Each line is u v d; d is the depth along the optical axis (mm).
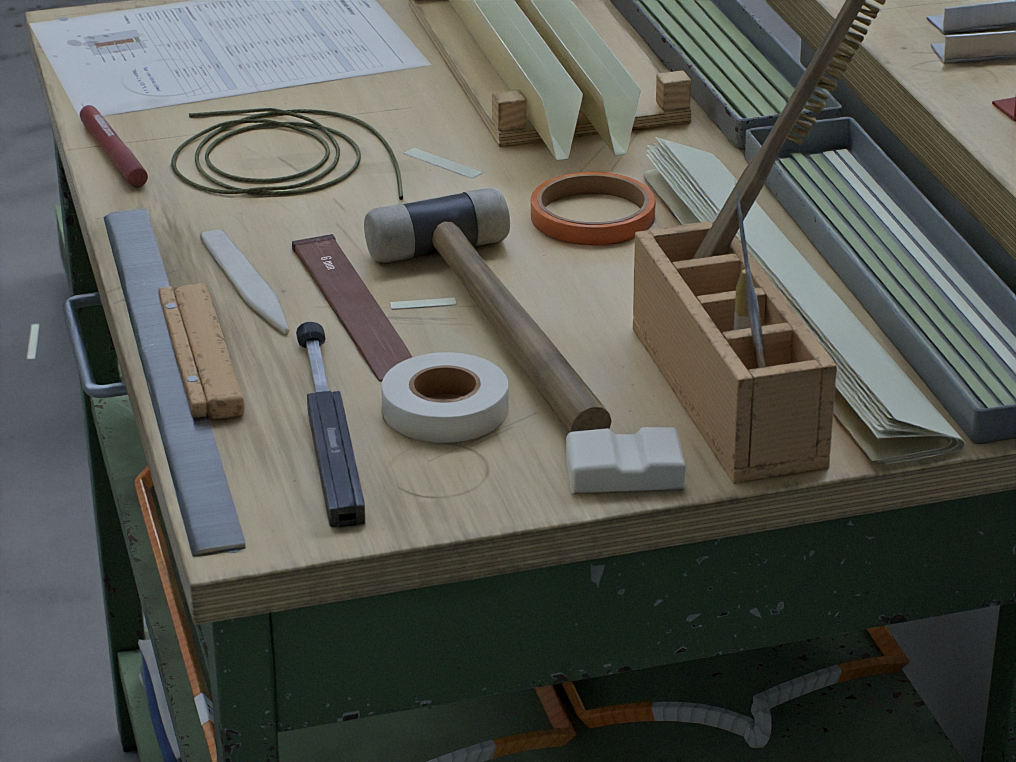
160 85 2043
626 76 1905
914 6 2049
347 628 1509
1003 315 1695
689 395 1587
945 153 1856
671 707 1857
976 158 1806
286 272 1765
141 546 2105
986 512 1601
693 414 1585
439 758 1785
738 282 1548
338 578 1467
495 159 1920
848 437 1573
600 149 1935
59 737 2579
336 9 2180
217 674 1495
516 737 1826
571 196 1865
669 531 1516
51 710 2618
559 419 1581
